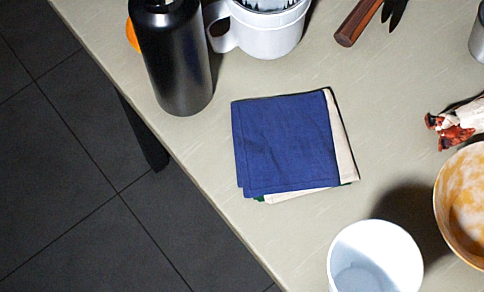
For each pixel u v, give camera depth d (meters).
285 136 0.782
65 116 1.639
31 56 1.712
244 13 0.727
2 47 1.727
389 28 0.838
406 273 0.634
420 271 0.593
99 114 1.639
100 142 1.609
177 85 0.724
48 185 1.567
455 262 0.730
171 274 1.476
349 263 0.715
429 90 0.817
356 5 0.847
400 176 0.773
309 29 0.856
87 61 1.701
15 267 1.488
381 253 0.672
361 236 0.644
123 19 0.869
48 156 1.597
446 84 0.820
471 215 0.746
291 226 0.752
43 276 1.479
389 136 0.793
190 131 0.802
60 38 1.732
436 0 0.871
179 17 0.622
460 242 0.734
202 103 0.787
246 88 0.823
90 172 1.578
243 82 0.827
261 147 0.777
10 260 1.495
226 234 1.510
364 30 0.854
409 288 0.612
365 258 0.701
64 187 1.564
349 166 0.770
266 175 0.763
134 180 1.567
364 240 0.655
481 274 0.724
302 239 0.745
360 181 0.771
